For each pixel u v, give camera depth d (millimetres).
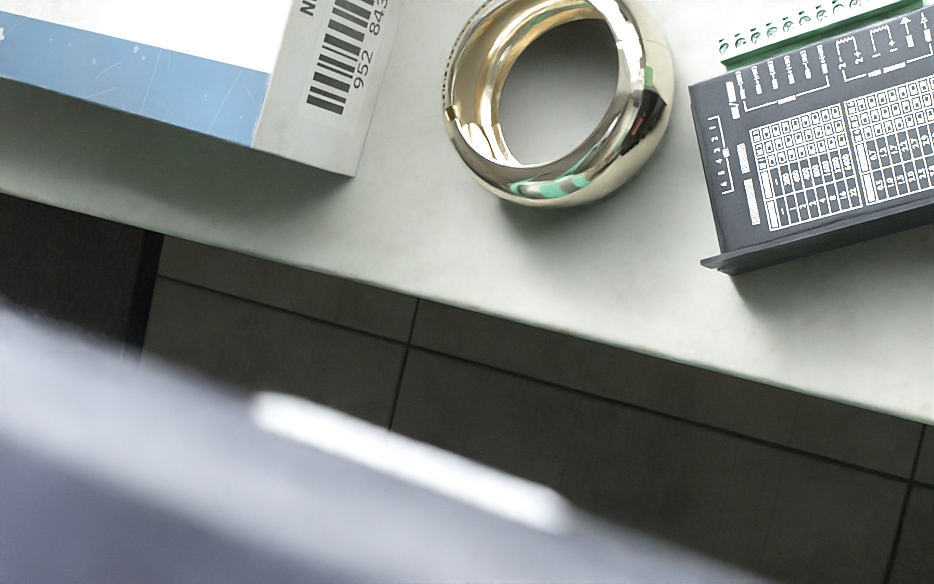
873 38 361
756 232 374
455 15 471
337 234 490
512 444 1097
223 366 1273
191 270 1309
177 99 457
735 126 380
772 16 407
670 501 1018
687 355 412
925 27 353
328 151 470
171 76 460
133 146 552
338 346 1202
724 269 393
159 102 462
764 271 401
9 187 593
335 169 477
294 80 445
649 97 400
